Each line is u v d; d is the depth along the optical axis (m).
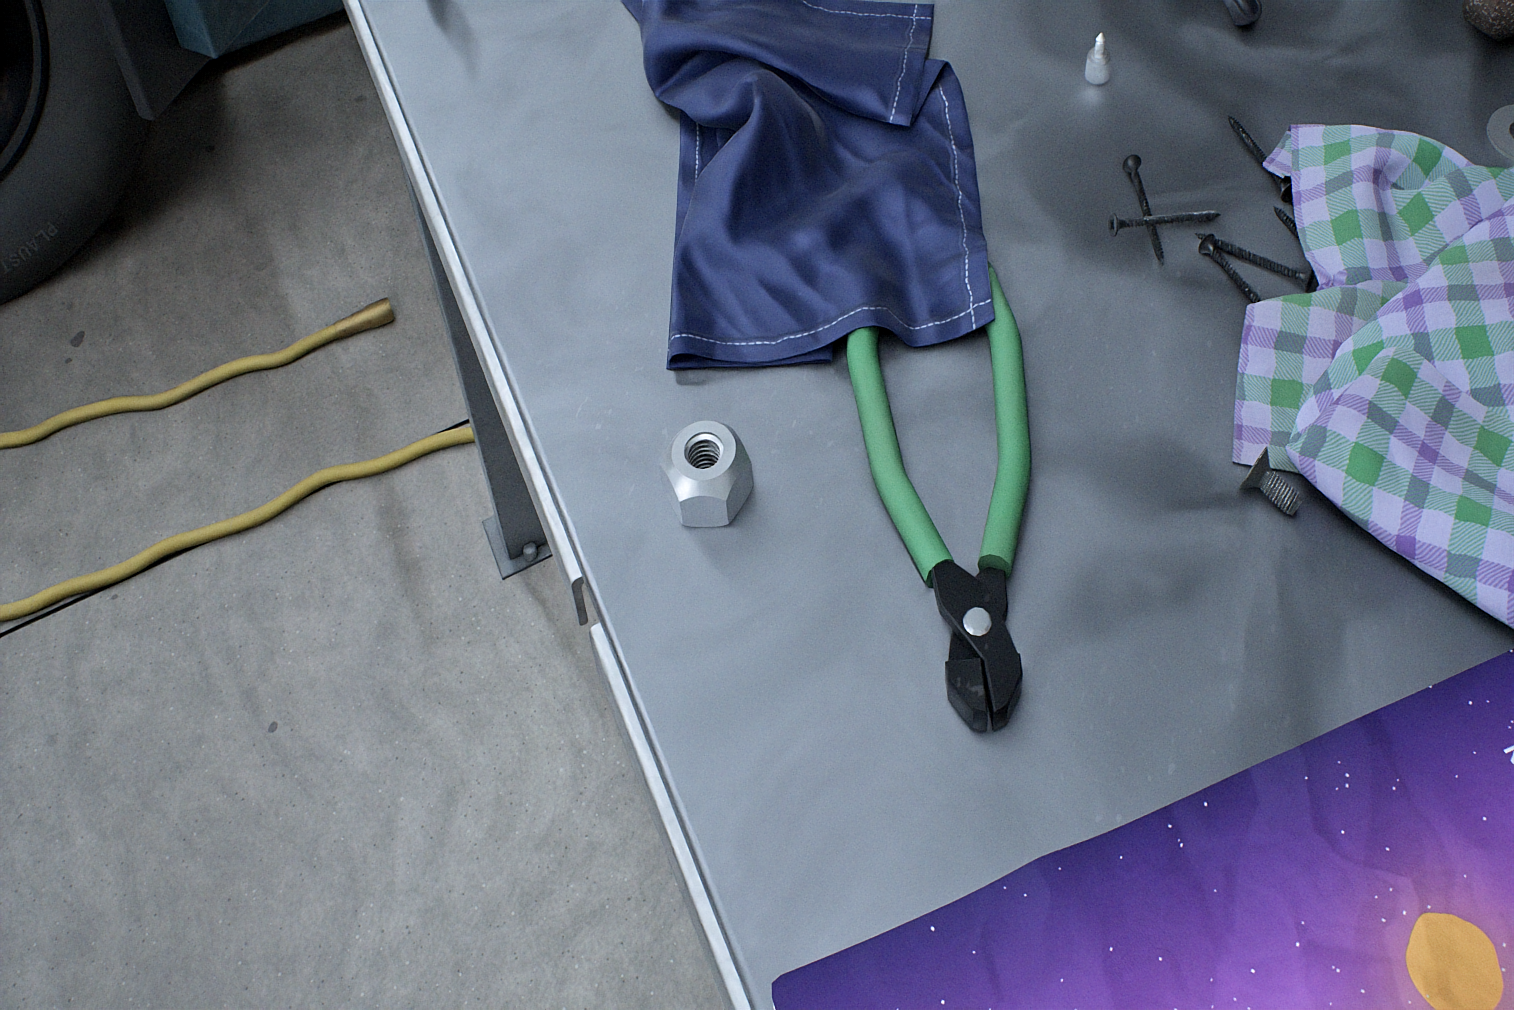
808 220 0.613
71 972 1.467
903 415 0.567
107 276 2.032
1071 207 0.624
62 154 1.912
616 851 1.497
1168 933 0.444
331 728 1.602
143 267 2.037
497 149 0.672
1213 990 0.434
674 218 0.638
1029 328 0.587
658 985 1.415
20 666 1.678
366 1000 1.428
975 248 0.599
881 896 0.459
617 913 1.459
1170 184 0.627
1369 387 0.530
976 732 0.488
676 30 0.669
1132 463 0.546
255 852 1.526
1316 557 0.517
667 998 1.408
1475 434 0.529
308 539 1.750
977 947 0.446
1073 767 0.479
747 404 0.576
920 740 0.488
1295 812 0.463
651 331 0.601
